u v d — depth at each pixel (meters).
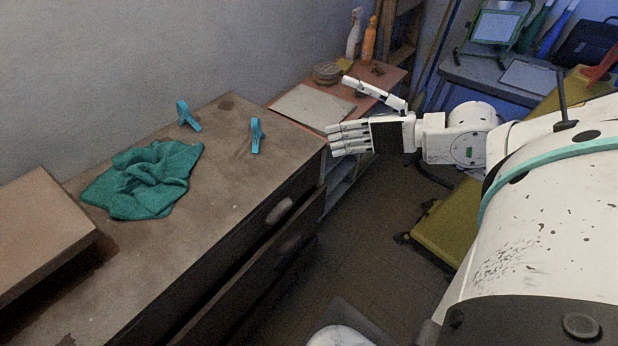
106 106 0.668
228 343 0.893
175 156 0.671
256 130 0.703
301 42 1.140
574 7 1.215
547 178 0.097
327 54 1.343
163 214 0.605
